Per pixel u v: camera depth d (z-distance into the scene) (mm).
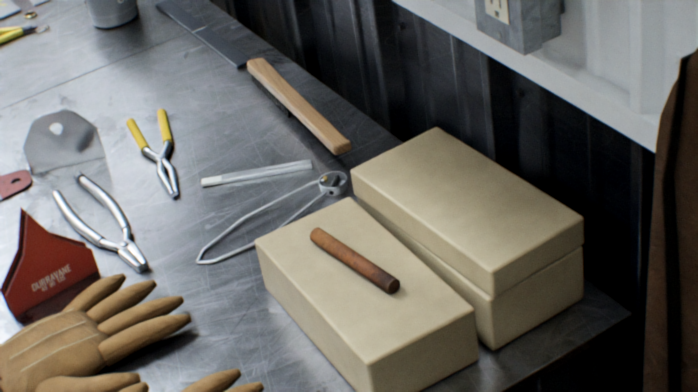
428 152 1156
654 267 937
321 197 1283
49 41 1759
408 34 1318
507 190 1081
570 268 1048
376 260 1076
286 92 1435
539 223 1032
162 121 1465
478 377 1017
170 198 1334
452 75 1265
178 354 1104
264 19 1708
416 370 997
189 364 1089
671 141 831
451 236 1036
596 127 1050
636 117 957
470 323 1005
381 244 1095
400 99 1399
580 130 1081
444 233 1041
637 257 1046
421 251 1089
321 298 1042
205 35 1668
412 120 1404
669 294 931
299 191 1293
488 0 1005
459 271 1038
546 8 984
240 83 1541
